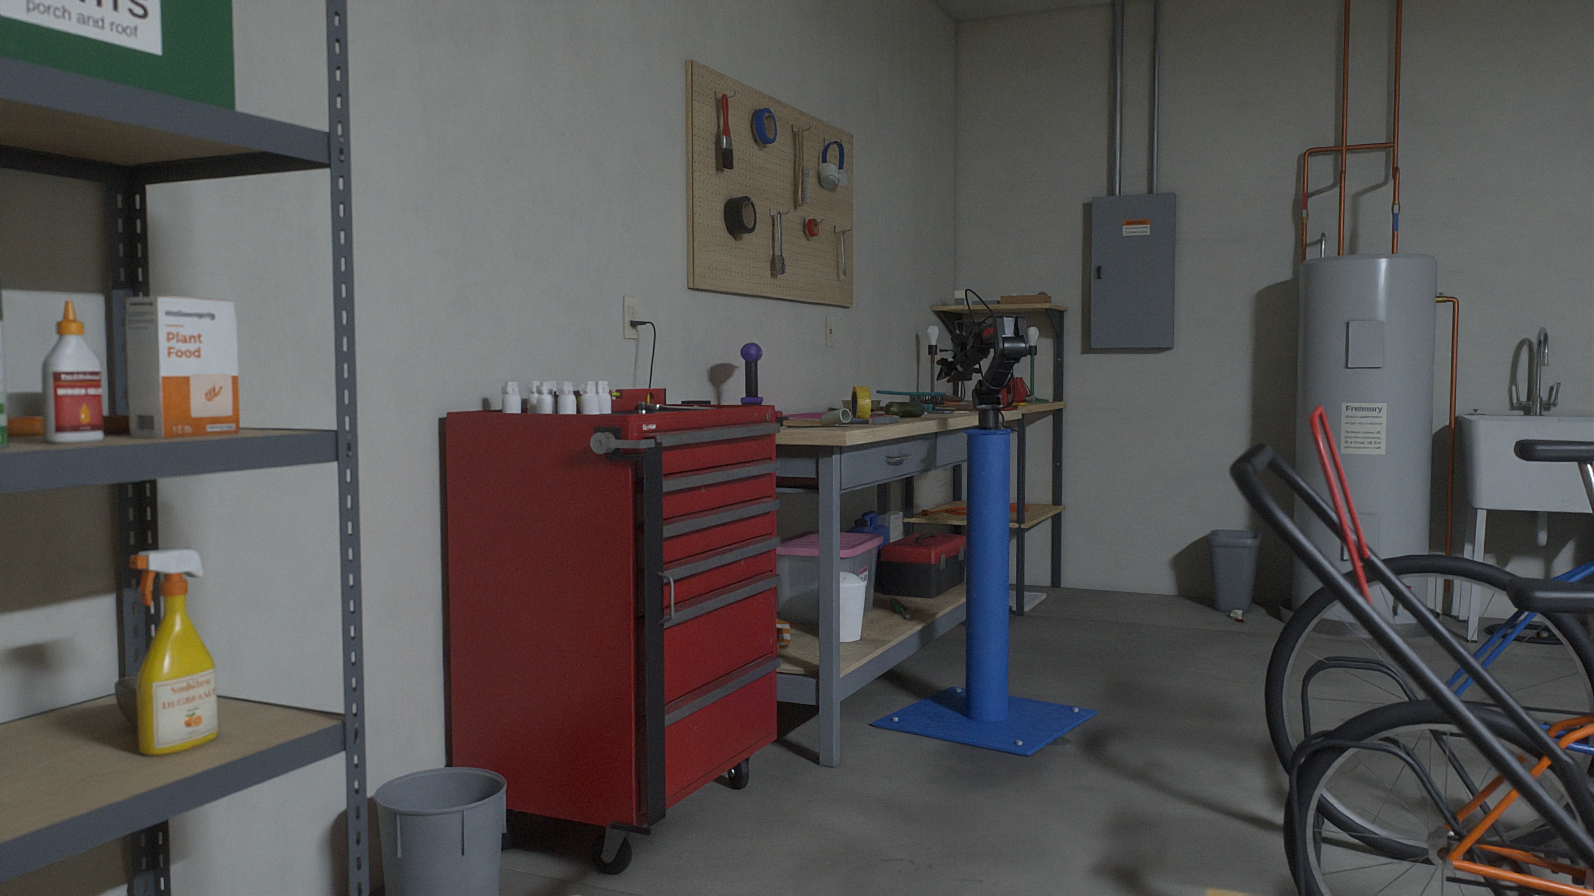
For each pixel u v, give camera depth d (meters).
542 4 2.935
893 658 3.687
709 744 2.762
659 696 2.475
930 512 5.511
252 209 2.175
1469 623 4.700
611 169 3.225
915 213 5.479
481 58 2.735
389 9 2.472
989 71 5.909
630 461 2.429
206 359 1.645
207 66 1.603
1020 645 4.673
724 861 2.633
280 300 2.237
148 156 1.825
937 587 4.354
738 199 3.747
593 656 2.489
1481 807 2.537
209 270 2.096
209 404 1.651
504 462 2.552
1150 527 5.724
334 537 2.370
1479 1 5.057
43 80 1.337
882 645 3.595
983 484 3.577
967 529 3.633
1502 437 4.591
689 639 2.666
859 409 3.540
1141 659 4.445
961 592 4.439
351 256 1.749
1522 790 1.176
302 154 1.669
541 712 2.551
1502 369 5.101
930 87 5.630
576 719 2.516
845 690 3.335
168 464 1.490
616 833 2.542
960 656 4.497
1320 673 4.236
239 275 2.153
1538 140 5.001
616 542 2.451
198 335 1.633
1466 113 5.100
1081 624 5.052
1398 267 4.727
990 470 3.570
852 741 3.477
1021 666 4.345
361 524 2.434
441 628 2.658
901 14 5.249
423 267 2.580
